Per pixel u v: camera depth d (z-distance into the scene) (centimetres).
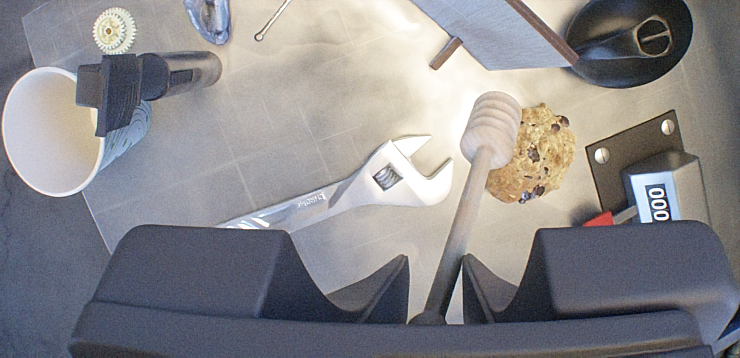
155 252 5.3
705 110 41.0
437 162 40.9
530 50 27.6
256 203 41.0
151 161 40.4
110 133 30.6
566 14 39.7
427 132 40.6
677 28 36.2
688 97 40.8
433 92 40.2
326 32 39.4
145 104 38.3
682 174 36.4
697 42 40.2
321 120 40.3
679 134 40.7
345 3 39.2
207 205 40.9
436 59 37.4
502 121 19.9
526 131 39.0
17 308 127.8
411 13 39.4
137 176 40.5
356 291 11.1
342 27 39.4
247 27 39.2
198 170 40.5
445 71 40.0
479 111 20.6
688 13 36.8
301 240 41.5
